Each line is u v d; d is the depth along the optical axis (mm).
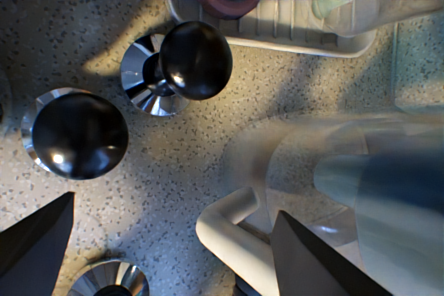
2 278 56
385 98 369
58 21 234
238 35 282
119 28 250
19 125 228
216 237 178
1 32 222
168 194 275
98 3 244
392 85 369
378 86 363
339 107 344
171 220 277
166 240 277
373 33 325
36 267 67
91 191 249
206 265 294
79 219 247
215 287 299
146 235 270
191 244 286
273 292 131
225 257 167
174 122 272
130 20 253
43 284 73
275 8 295
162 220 274
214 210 209
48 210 76
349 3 255
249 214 238
